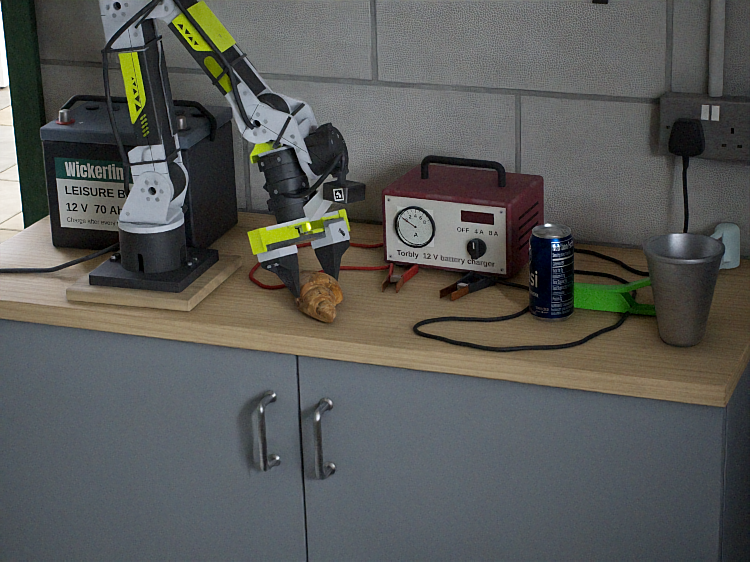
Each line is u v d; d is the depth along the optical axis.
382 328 2.490
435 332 2.471
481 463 2.461
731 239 2.640
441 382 2.442
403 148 2.841
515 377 2.378
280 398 2.544
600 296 2.513
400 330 2.481
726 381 2.289
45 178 3.082
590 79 2.693
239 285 2.663
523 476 2.444
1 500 2.790
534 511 2.456
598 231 2.768
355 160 2.878
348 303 2.582
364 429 2.510
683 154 2.615
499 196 2.620
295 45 2.849
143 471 2.673
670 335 2.388
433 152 2.824
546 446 2.416
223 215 2.862
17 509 2.784
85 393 2.664
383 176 2.869
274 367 2.530
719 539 2.374
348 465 2.539
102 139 2.753
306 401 2.530
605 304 2.514
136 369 2.617
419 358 2.421
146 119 2.562
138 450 2.663
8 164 6.441
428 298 2.589
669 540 2.396
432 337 2.447
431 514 2.517
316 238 2.602
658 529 2.396
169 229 2.618
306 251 2.790
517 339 2.438
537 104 2.736
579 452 2.401
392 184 2.690
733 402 2.359
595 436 2.385
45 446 2.724
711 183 2.679
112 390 2.644
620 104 2.689
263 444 2.533
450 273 2.680
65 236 2.833
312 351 2.478
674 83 2.649
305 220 2.533
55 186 2.808
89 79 3.005
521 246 2.650
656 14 2.625
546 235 2.465
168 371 2.597
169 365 2.593
